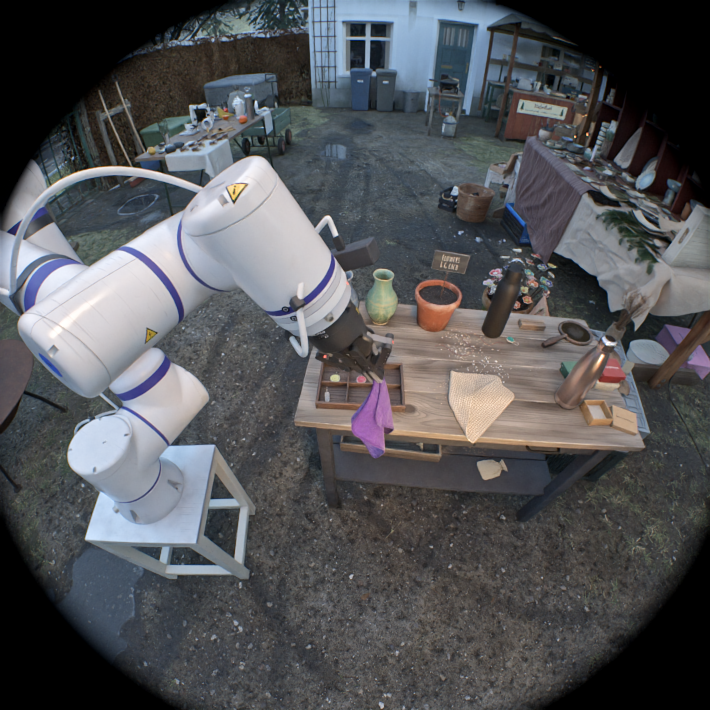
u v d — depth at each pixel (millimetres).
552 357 1089
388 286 1068
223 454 1653
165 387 812
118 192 4062
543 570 1315
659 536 1374
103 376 284
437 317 1092
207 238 278
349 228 3267
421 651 1133
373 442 556
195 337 2214
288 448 1689
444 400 966
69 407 1811
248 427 1765
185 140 2921
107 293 280
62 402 1833
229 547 1369
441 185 4119
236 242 282
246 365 2055
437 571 1324
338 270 365
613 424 898
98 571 1257
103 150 4007
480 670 1082
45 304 255
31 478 1503
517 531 1428
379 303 1091
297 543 1391
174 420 837
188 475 967
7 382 1352
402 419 921
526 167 2980
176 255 328
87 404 1831
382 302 1089
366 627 1188
